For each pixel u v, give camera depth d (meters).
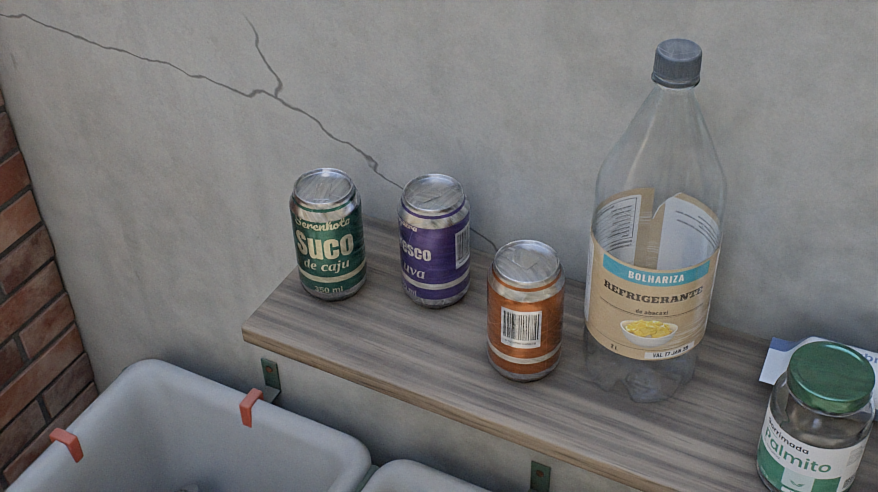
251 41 1.114
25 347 1.528
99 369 1.669
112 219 1.416
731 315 1.033
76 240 1.486
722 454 0.928
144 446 1.529
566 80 0.964
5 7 1.264
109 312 1.556
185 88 1.202
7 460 1.561
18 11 1.257
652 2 0.881
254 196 1.256
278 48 1.102
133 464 1.521
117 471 1.488
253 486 1.531
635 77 0.929
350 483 1.322
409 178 1.124
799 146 0.896
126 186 1.360
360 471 1.337
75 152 1.367
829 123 0.871
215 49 1.145
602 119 0.970
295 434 1.398
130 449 1.500
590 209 1.037
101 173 1.368
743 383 0.988
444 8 0.979
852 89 0.846
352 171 1.157
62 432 1.385
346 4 1.028
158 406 1.499
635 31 0.904
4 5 1.263
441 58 1.014
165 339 1.529
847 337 0.986
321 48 1.075
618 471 0.923
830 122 0.871
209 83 1.180
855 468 0.864
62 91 1.307
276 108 1.154
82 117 1.319
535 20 0.942
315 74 1.099
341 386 1.398
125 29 1.191
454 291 1.053
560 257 1.091
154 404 1.495
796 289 0.981
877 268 0.929
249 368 1.473
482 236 1.124
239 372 1.490
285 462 1.446
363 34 1.040
